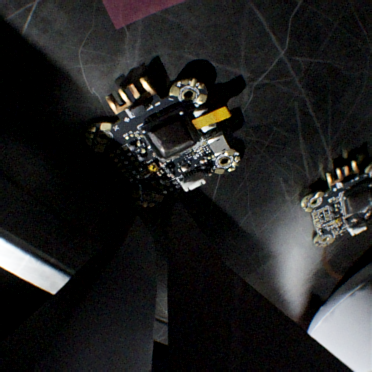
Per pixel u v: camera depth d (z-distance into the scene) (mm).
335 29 106
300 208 158
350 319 176
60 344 55
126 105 112
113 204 142
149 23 99
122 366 70
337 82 119
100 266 75
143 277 88
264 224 161
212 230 159
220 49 107
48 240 126
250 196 149
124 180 135
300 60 112
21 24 93
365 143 139
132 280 83
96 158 127
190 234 74
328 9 101
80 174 131
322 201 152
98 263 77
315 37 107
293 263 184
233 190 146
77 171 130
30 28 94
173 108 116
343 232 170
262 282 192
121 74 109
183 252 68
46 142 120
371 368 159
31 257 118
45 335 55
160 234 156
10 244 113
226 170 136
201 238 71
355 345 169
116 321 72
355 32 107
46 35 96
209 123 119
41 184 131
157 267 171
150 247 99
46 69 103
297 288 202
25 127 115
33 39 96
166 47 105
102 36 100
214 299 50
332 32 106
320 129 132
